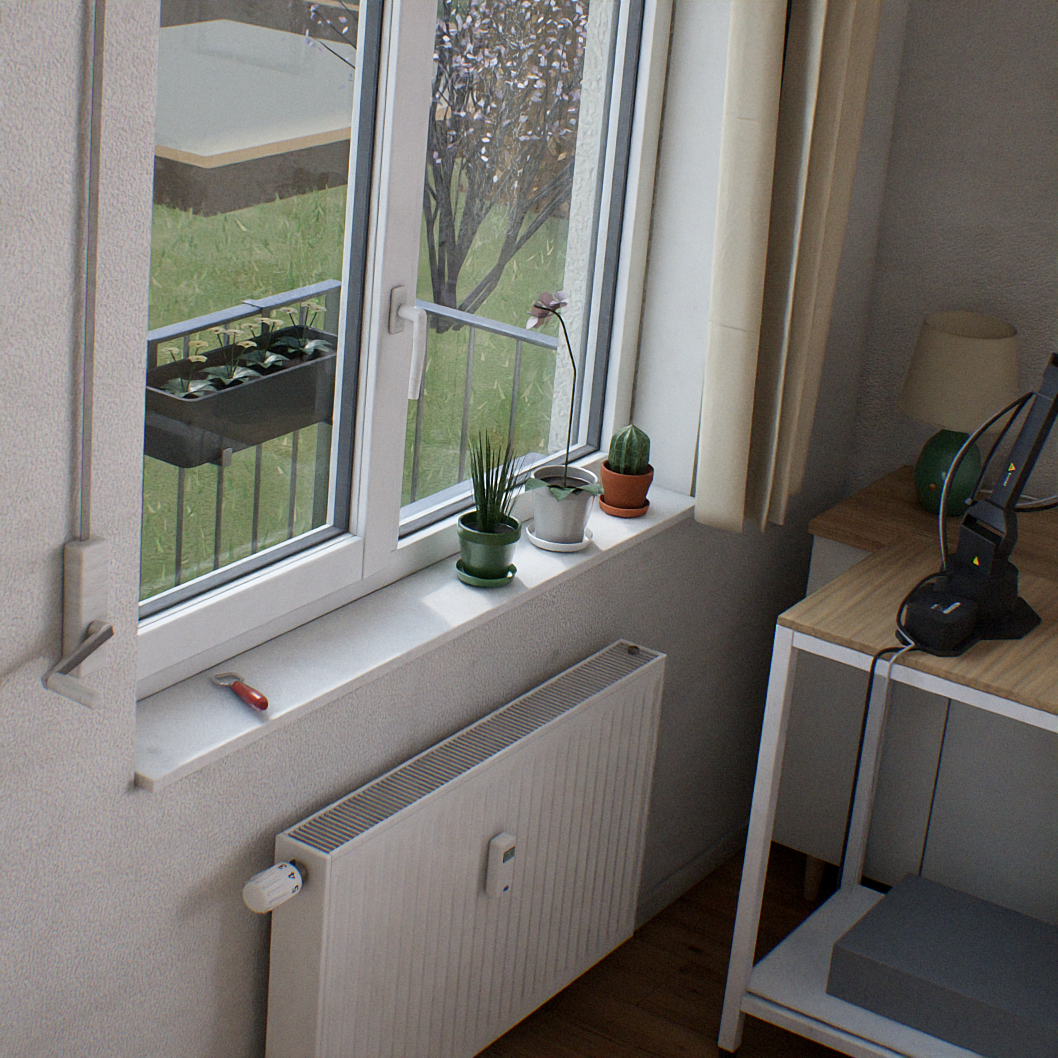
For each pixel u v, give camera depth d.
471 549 3.489
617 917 3.859
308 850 3.063
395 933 3.253
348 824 3.143
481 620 3.419
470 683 3.498
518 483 3.783
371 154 3.200
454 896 3.375
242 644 3.213
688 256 3.861
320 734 3.188
